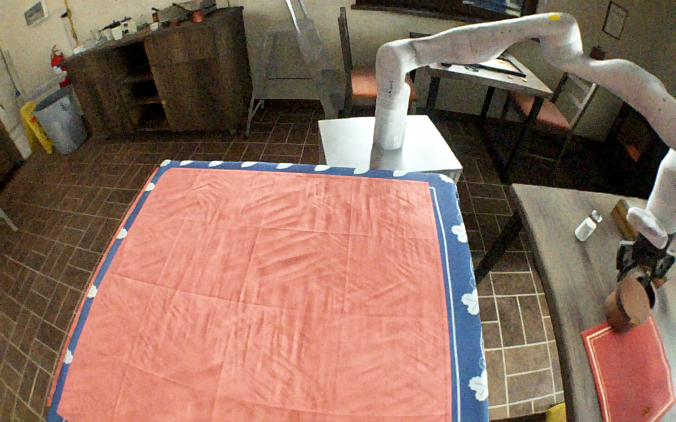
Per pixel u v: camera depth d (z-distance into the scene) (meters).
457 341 0.409
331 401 0.353
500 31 0.456
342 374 0.382
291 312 0.452
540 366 0.943
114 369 0.352
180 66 1.609
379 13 1.717
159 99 1.867
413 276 0.495
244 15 1.785
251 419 0.330
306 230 0.567
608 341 0.354
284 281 0.491
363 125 0.978
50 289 1.155
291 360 0.397
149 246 0.533
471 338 0.408
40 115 1.673
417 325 0.432
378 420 0.331
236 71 1.859
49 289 1.154
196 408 0.332
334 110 1.949
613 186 1.744
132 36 1.475
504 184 1.739
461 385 0.358
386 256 0.525
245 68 2.011
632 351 0.322
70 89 1.863
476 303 0.451
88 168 1.912
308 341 0.419
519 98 1.648
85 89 1.710
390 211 0.599
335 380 0.376
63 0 1.456
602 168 1.906
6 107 1.915
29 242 1.369
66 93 1.805
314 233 0.562
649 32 1.125
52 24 1.612
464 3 1.633
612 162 1.671
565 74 1.494
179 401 0.336
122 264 0.499
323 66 1.980
